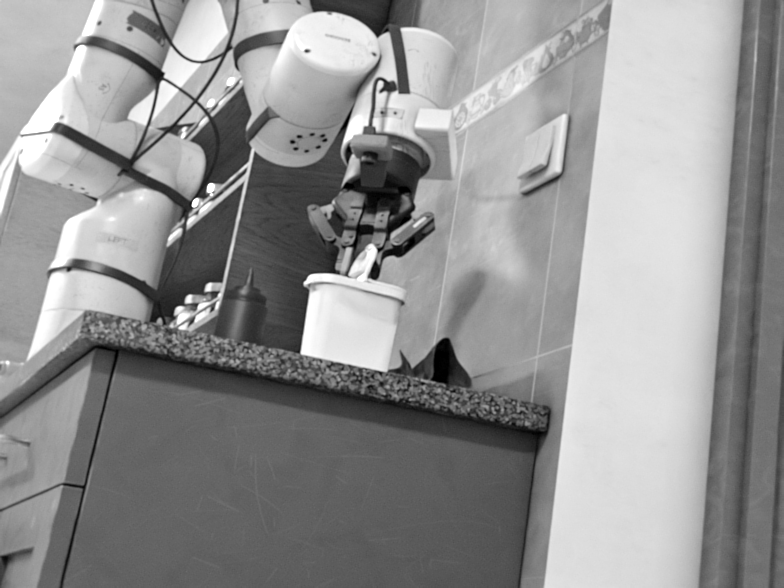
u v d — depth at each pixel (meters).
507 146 1.638
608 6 1.506
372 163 1.403
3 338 3.402
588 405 1.349
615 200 1.430
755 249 1.446
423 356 1.680
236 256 1.979
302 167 2.060
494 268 1.572
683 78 1.511
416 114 1.486
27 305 3.448
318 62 1.495
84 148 1.675
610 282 1.399
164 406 1.226
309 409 1.279
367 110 1.493
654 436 1.369
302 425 1.272
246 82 1.652
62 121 1.663
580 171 1.453
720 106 1.521
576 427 1.337
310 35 1.510
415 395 1.303
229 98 2.283
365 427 1.296
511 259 1.540
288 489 1.250
